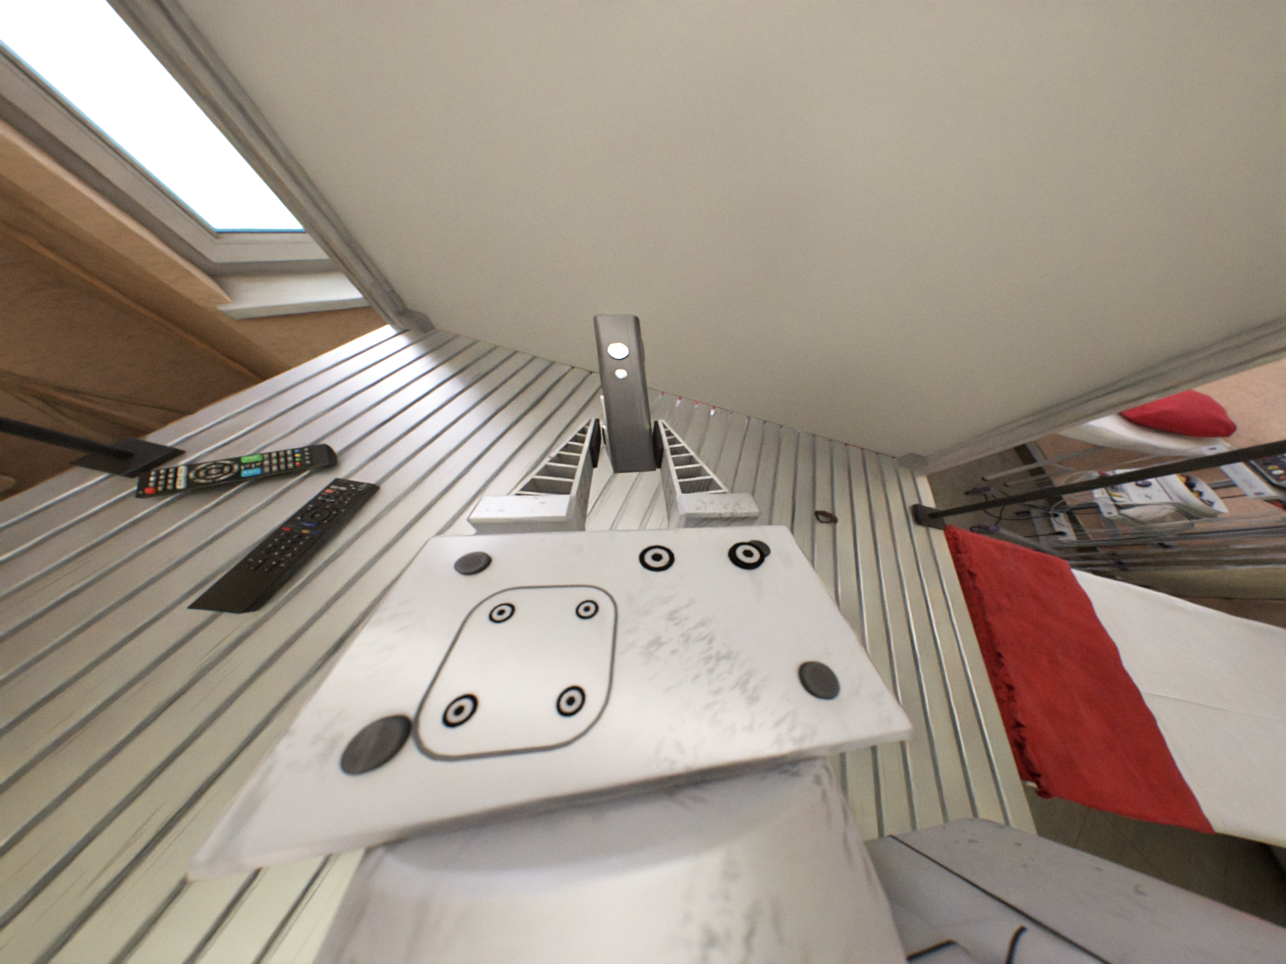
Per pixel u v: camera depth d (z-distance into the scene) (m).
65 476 0.320
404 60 0.263
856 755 0.325
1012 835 0.053
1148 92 0.203
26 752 0.218
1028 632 0.663
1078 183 0.247
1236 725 0.673
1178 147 0.221
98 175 0.612
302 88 0.296
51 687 0.237
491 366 0.558
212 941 0.198
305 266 0.888
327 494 0.352
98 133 0.573
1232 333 0.319
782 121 0.250
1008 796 0.333
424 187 0.356
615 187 0.316
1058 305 0.330
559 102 0.267
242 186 0.719
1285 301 0.287
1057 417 0.440
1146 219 0.257
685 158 0.284
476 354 0.568
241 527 0.327
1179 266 0.280
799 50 0.217
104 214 0.572
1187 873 0.941
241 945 0.194
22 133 0.544
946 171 0.256
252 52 0.279
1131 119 0.214
